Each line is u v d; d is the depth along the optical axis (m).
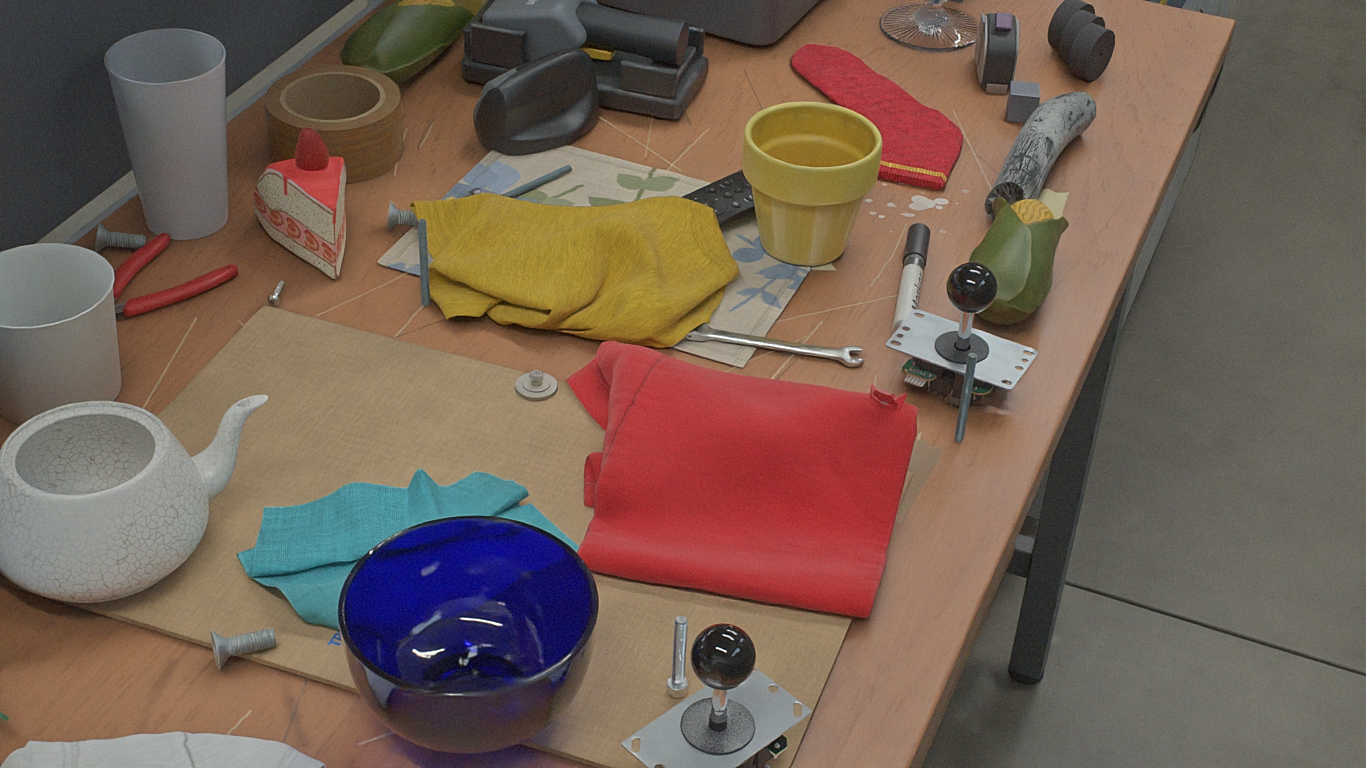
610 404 1.250
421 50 1.638
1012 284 1.367
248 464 1.239
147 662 1.104
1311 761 2.259
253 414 1.280
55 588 1.095
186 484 1.129
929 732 1.110
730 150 1.594
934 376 1.321
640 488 1.198
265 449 1.251
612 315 1.363
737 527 1.201
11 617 1.127
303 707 1.081
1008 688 2.331
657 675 1.106
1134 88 1.711
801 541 1.195
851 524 1.207
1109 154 1.616
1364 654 2.405
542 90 1.557
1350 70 3.664
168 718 1.071
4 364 1.231
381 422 1.279
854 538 1.200
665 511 1.202
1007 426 1.315
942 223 1.518
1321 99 3.566
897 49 1.751
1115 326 2.004
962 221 1.522
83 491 1.194
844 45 1.753
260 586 1.150
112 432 1.183
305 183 1.398
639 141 1.599
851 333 1.393
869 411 1.222
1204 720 2.303
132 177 3.165
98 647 1.111
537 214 1.491
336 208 1.381
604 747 1.061
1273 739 2.284
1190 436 2.742
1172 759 2.251
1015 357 1.325
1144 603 2.461
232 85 1.623
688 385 1.252
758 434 1.216
